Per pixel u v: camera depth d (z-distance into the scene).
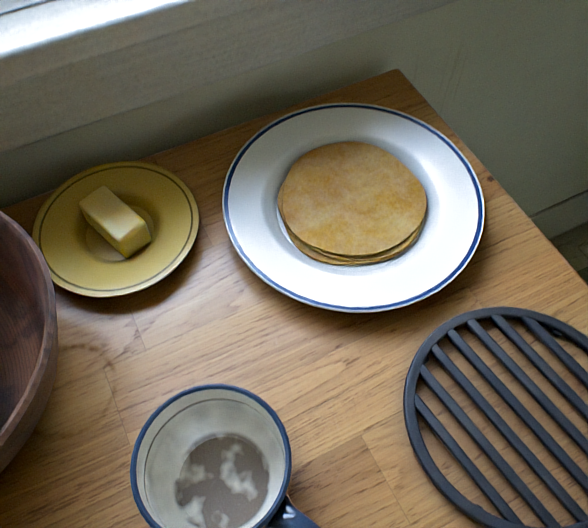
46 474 0.425
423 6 0.606
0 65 0.417
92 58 0.446
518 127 0.943
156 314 0.493
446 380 0.461
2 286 0.468
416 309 0.494
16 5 0.441
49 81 0.480
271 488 0.409
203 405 0.411
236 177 0.543
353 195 0.542
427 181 0.551
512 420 0.444
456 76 0.758
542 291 0.502
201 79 0.550
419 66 0.708
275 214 0.538
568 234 1.436
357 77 0.673
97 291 0.486
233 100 0.614
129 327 0.487
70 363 0.470
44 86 0.481
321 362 0.470
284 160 0.563
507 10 0.701
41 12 0.437
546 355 0.472
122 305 0.498
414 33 0.658
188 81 0.544
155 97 0.542
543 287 0.504
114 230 0.495
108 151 0.591
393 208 0.533
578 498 0.414
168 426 0.403
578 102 0.969
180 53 0.516
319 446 0.435
